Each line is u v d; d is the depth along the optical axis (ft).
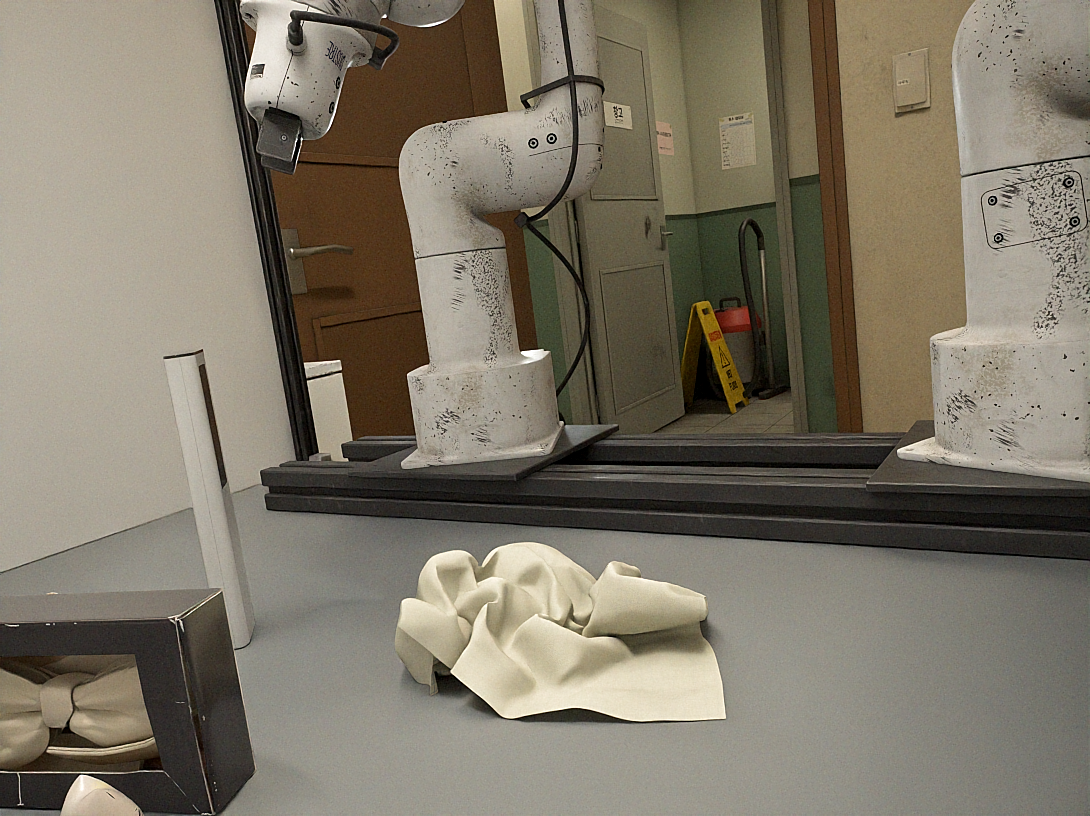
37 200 2.589
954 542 1.722
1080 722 1.122
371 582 1.988
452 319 2.411
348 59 1.708
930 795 1.015
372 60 1.750
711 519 1.986
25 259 2.556
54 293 2.623
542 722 1.281
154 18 2.925
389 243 6.665
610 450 2.509
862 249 6.631
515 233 8.464
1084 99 1.621
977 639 1.368
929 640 1.383
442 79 7.285
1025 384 1.642
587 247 12.904
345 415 4.867
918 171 6.338
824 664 1.347
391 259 6.679
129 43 2.847
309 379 4.703
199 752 1.149
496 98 8.246
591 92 2.306
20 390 2.535
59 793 1.217
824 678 1.305
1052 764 1.046
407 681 1.470
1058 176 1.618
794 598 1.604
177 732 1.151
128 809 0.965
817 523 1.858
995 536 1.681
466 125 2.361
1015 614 1.436
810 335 11.061
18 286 2.538
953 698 1.210
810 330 11.048
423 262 2.427
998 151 1.663
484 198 2.383
